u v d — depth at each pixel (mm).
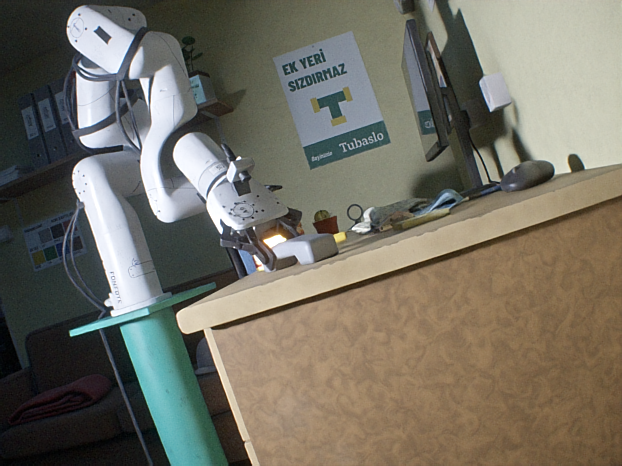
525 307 728
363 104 2587
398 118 2574
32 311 2832
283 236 987
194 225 2707
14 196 2771
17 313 2844
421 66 1359
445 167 2563
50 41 2634
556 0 805
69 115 1179
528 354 731
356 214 2619
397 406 754
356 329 755
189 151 1053
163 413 1195
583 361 723
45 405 2201
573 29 786
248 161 968
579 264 717
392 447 758
